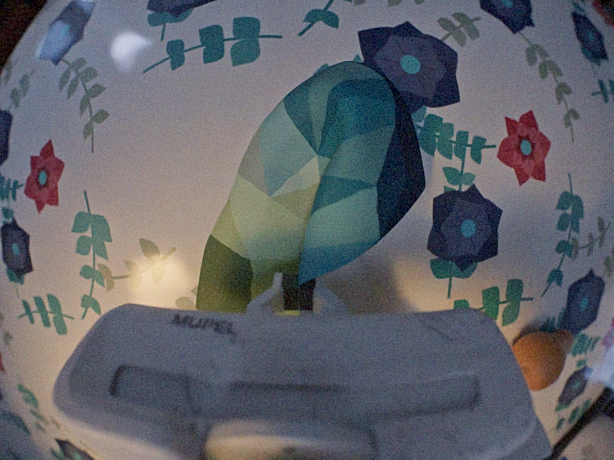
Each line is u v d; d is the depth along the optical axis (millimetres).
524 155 223
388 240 230
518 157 223
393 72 212
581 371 264
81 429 51
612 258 242
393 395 83
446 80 213
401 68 212
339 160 148
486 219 230
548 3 198
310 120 172
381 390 85
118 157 214
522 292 241
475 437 62
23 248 221
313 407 80
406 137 174
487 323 108
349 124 144
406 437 66
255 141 185
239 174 189
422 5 203
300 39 206
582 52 207
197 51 205
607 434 217
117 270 227
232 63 208
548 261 238
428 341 102
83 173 214
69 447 263
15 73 192
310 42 207
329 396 84
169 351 94
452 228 230
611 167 227
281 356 97
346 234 158
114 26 195
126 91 206
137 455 52
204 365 90
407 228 229
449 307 239
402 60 211
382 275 233
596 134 221
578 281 243
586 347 258
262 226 182
